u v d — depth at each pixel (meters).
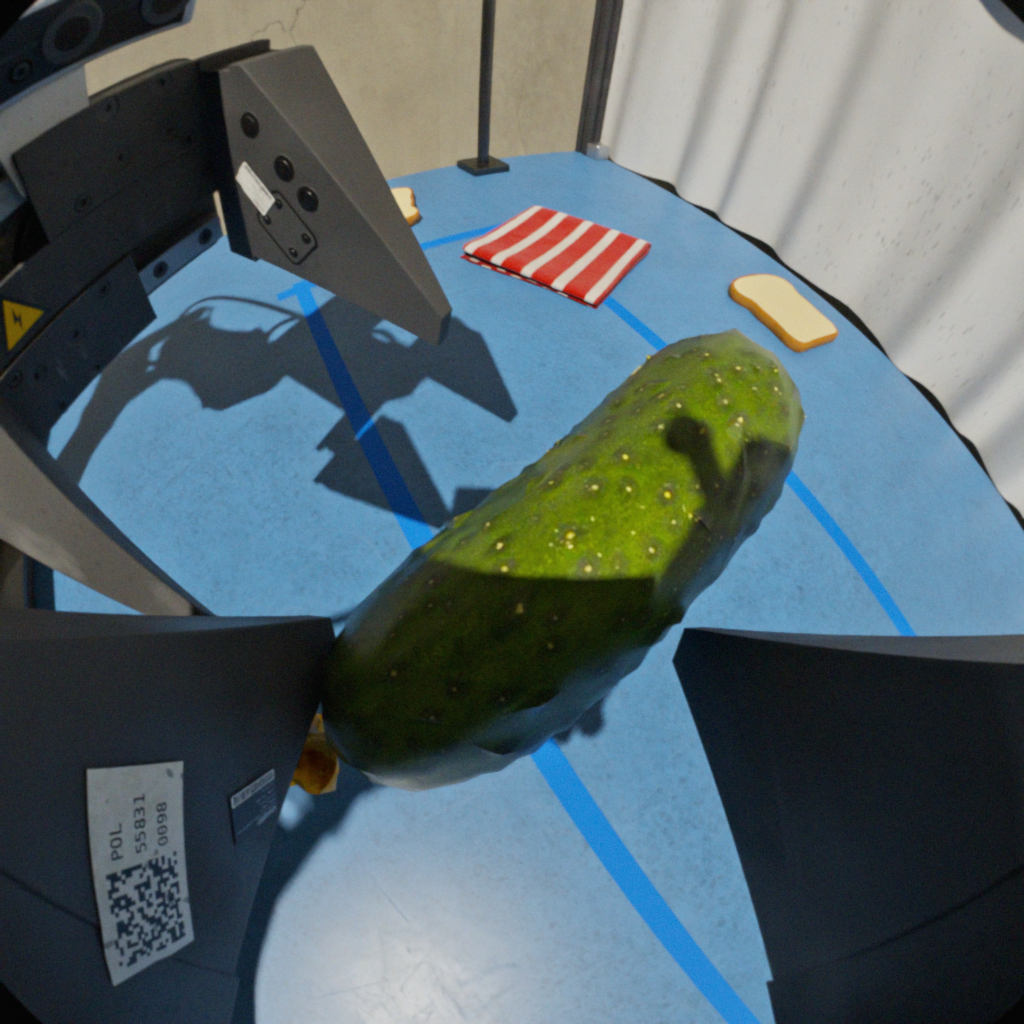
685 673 0.091
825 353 0.388
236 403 0.303
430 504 0.271
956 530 0.293
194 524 0.252
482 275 0.393
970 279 0.268
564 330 0.358
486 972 0.145
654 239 0.463
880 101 0.237
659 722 0.217
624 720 0.217
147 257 0.095
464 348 0.340
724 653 0.074
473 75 0.874
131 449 0.277
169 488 0.263
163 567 0.235
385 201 0.091
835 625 0.247
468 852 0.179
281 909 0.150
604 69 0.479
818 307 0.436
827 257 0.428
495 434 0.300
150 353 0.332
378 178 0.089
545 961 0.150
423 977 0.140
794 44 0.262
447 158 1.233
